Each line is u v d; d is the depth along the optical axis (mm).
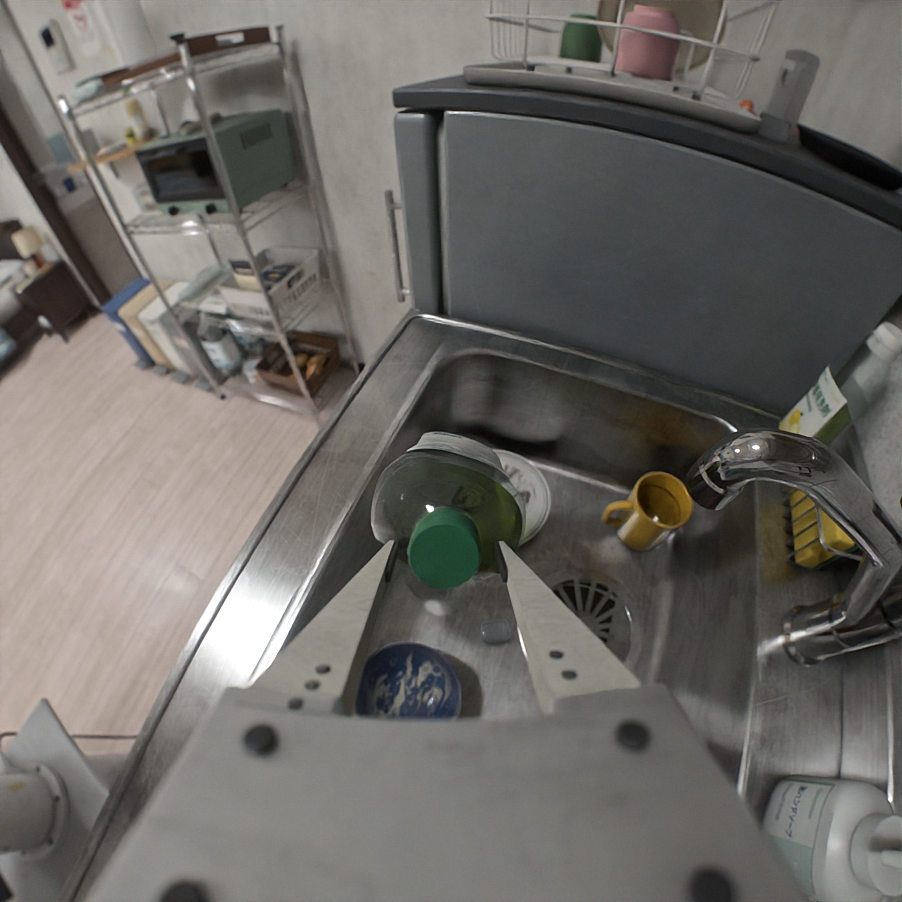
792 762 217
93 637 978
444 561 157
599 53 423
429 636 457
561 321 483
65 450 1427
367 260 1184
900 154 279
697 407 432
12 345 1710
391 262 1162
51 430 1500
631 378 458
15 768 287
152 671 945
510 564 162
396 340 493
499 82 309
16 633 936
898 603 173
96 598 1056
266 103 816
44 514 1229
